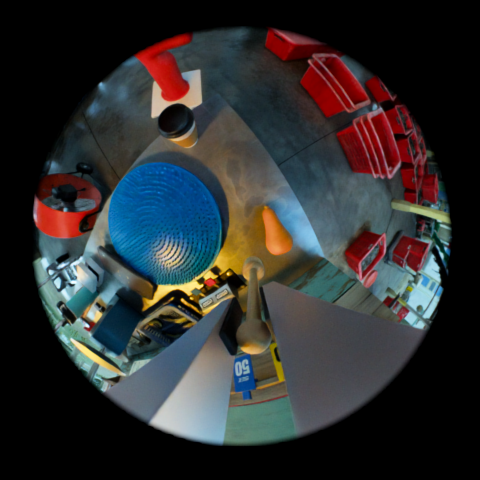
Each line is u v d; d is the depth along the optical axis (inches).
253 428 3.71
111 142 28.76
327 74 17.42
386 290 88.70
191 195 9.94
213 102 8.50
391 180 46.66
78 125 19.28
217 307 2.12
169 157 9.88
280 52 19.89
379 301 6.95
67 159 23.60
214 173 10.95
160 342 16.04
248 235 13.27
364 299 8.21
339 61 13.26
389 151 26.53
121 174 34.20
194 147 9.91
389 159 28.69
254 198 12.11
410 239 49.71
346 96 19.42
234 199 11.94
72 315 6.97
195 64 22.53
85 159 27.53
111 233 9.98
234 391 6.49
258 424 4.00
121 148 30.79
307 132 36.96
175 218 9.66
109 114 23.57
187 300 15.34
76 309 8.02
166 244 10.40
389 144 24.56
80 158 26.42
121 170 33.70
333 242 53.95
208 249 11.74
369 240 48.34
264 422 4.05
